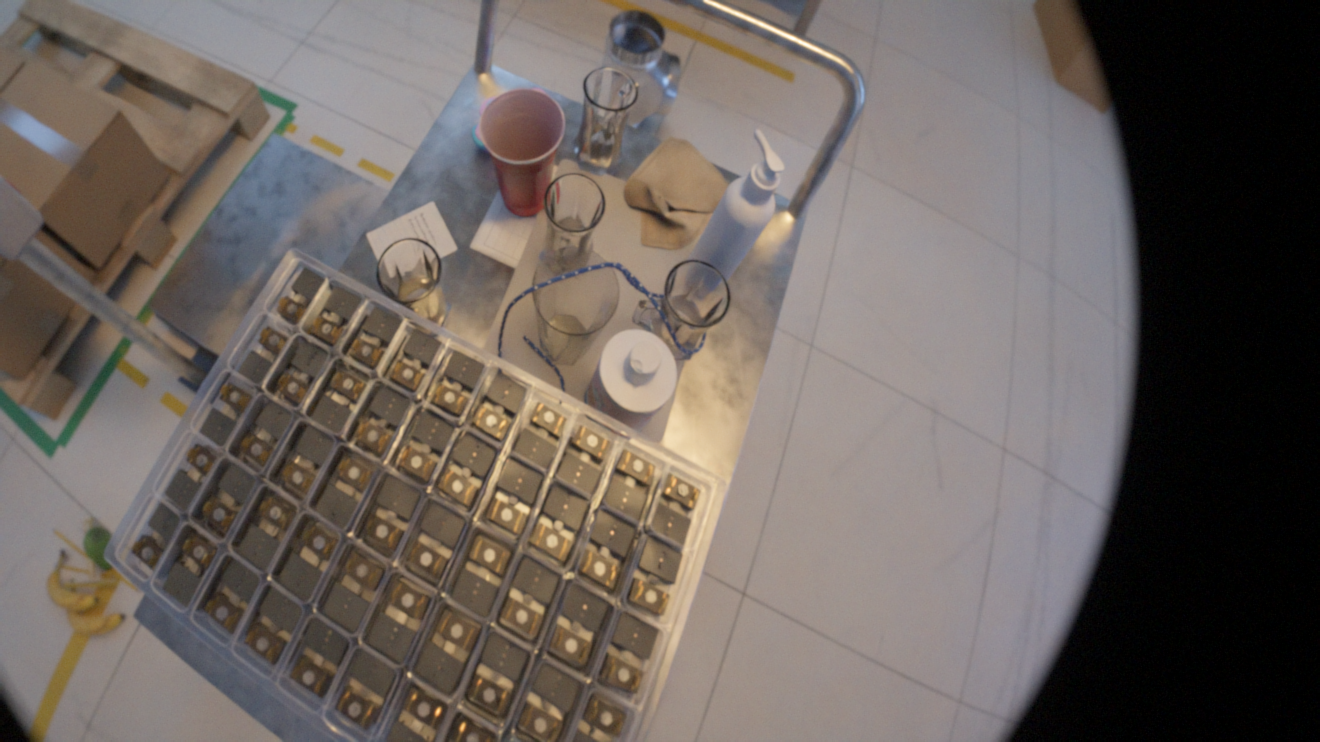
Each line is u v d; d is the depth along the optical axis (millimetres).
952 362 1386
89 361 1352
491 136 623
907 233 1536
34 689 1044
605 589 380
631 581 382
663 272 654
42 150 1145
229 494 388
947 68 1809
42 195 1098
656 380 475
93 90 1525
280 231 1388
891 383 1363
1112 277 1502
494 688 345
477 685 345
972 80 1794
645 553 378
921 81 1776
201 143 1445
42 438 1270
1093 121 1771
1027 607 1142
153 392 1325
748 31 591
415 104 1680
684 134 1651
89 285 879
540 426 422
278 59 1750
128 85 1714
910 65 1804
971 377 1370
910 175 1617
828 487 1264
